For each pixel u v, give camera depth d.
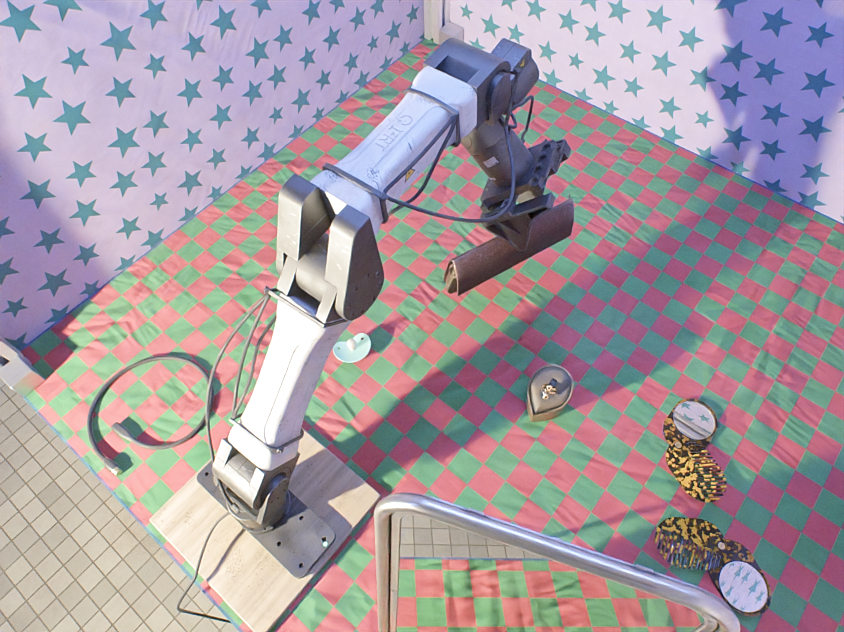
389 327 0.924
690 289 0.949
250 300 0.956
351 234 0.507
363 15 1.114
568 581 0.424
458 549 0.448
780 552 0.743
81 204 0.866
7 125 0.728
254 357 0.618
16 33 0.682
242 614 0.712
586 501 0.781
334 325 0.590
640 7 0.983
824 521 0.761
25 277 0.859
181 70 0.875
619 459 0.809
